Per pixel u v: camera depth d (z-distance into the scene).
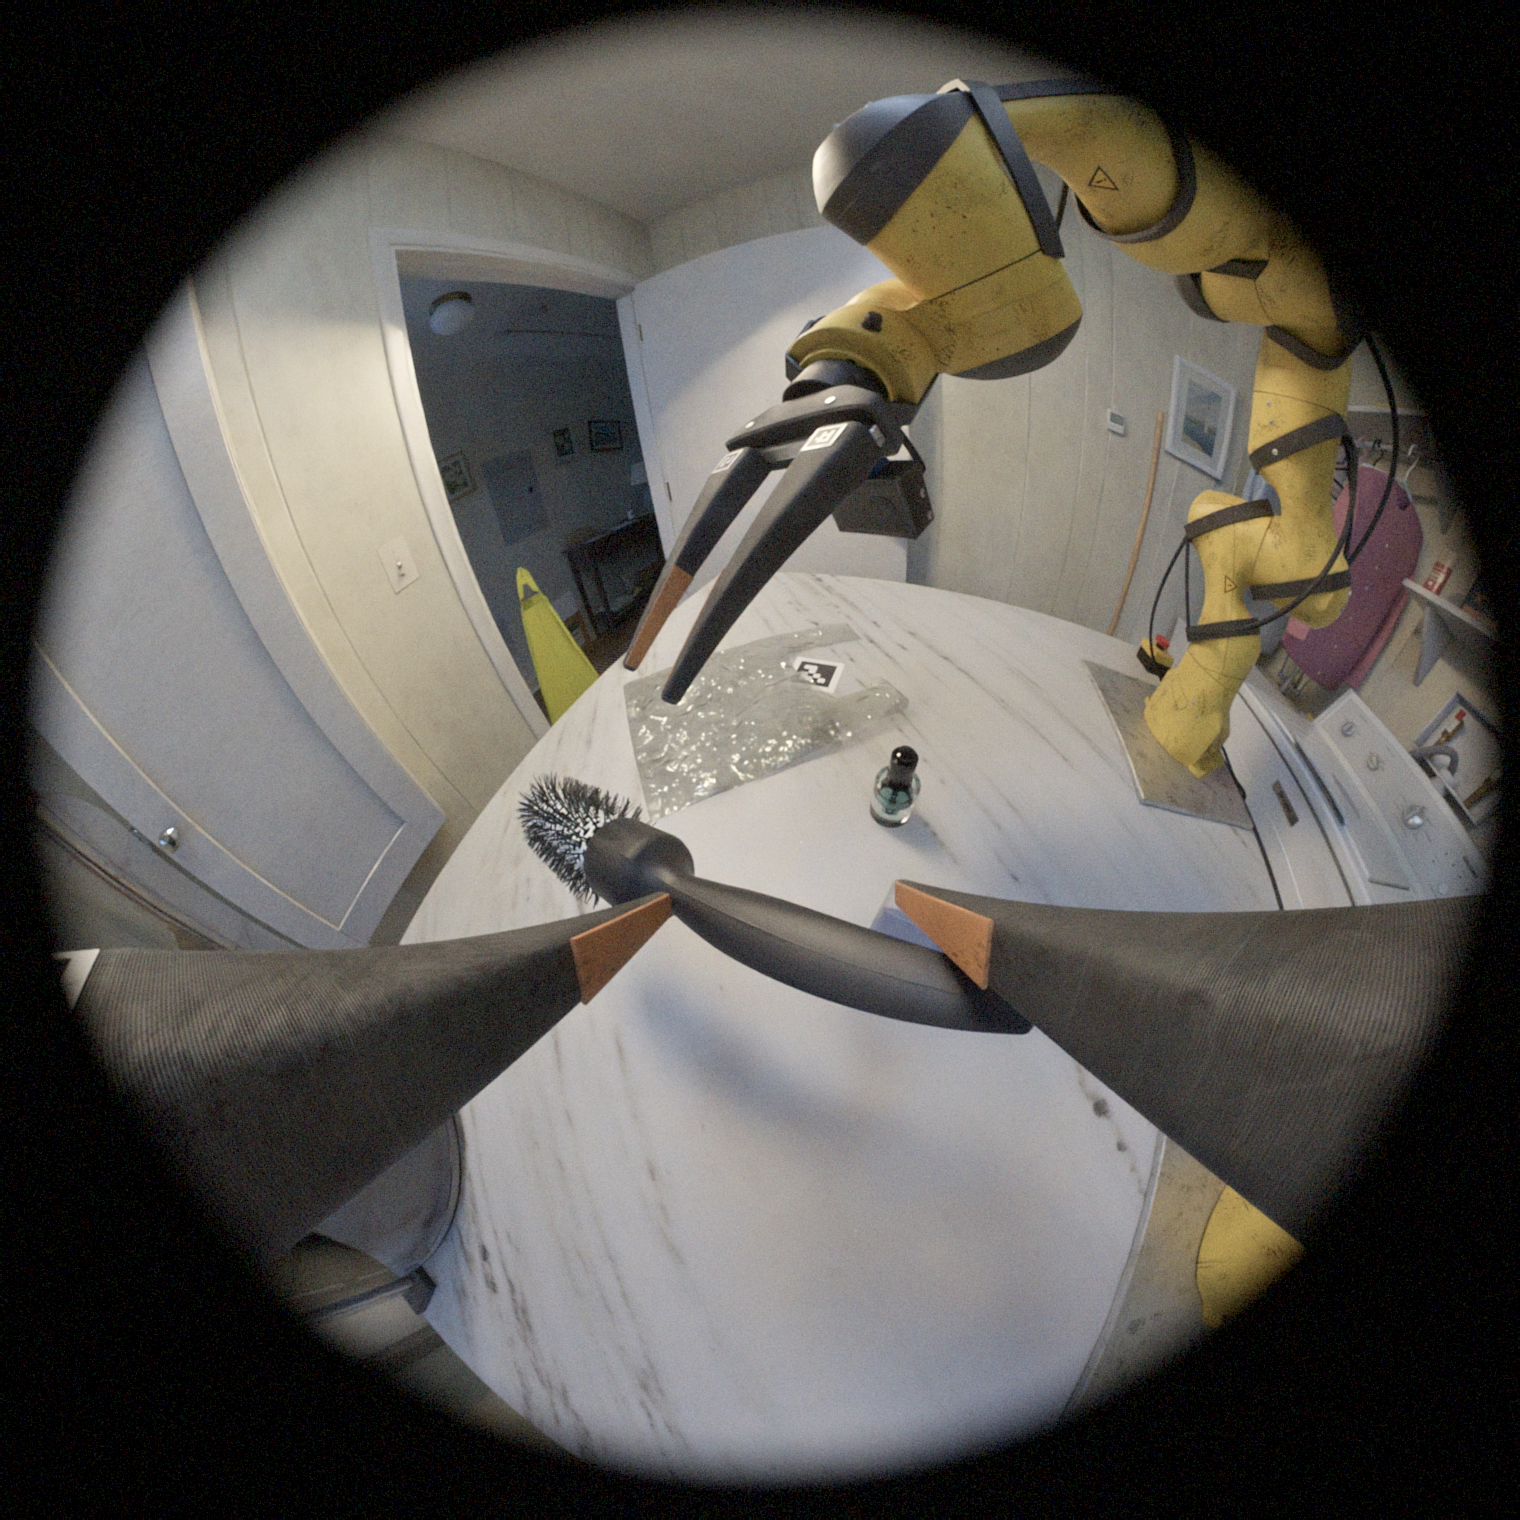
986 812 0.307
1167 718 0.285
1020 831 0.284
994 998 0.052
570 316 0.737
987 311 0.058
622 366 1.661
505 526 1.572
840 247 0.275
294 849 0.180
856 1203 0.088
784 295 0.457
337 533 0.232
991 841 0.285
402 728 0.505
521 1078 0.157
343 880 0.267
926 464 0.860
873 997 0.064
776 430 0.135
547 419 1.431
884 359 0.103
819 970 0.073
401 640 0.461
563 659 1.322
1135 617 0.785
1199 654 0.210
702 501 0.160
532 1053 0.177
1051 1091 0.112
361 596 0.337
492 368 0.847
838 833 0.318
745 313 0.530
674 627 0.652
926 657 0.499
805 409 0.117
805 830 0.325
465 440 1.017
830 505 0.119
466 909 0.275
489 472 1.280
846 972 0.070
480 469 1.218
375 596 0.369
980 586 1.088
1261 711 0.215
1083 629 0.554
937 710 0.416
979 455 0.749
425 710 0.559
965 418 0.675
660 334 0.617
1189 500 0.365
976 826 0.299
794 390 0.125
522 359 0.960
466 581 0.573
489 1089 0.140
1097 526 0.679
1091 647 0.502
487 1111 0.122
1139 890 0.198
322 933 0.199
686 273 0.407
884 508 0.177
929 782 0.343
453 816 0.666
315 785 0.229
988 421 0.644
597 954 0.055
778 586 0.741
